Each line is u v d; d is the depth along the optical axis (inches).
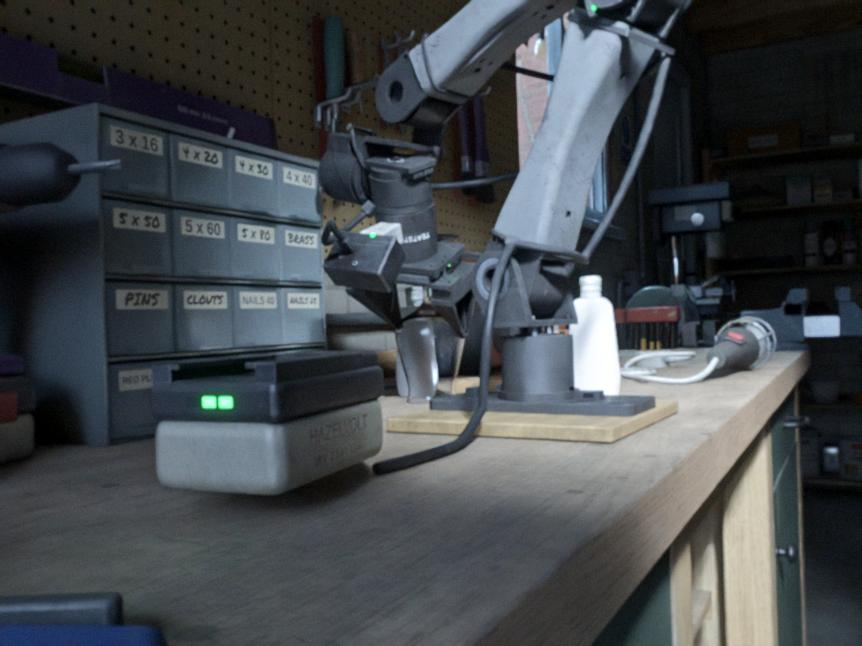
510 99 73.49
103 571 12.31
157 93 34.63
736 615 50.51
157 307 27.56
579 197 27.24
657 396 35.21
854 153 163.29
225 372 16.67
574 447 22.38
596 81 25.00
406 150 56.06
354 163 32.73
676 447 21.81
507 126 72.66
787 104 172.76
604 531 13.97
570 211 27.10
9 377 23.35
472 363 51.42
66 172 21.39
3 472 21.45
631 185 116.66
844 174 167.82
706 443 23.40
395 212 31.72
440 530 14.04
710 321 93.30
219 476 14.60
